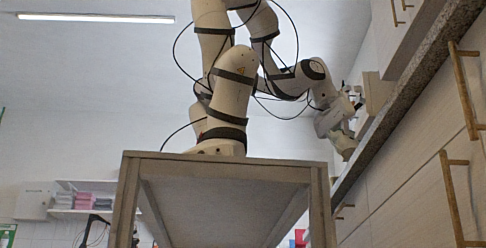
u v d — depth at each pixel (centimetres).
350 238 140.0
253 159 94.0
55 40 354.1
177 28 336.4
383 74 193.4
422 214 84.3
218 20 125.6
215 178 91.7
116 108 458.1
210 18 125.5
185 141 450.3
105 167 436.1
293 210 113.0
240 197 116.5
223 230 153.0
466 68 69.0
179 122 460.3
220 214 133.1
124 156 91.8
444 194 75.3
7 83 417.5
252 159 94.0
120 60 377.7
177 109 456.7
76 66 387.9
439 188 77.3
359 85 209.0
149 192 109.3
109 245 83.3
